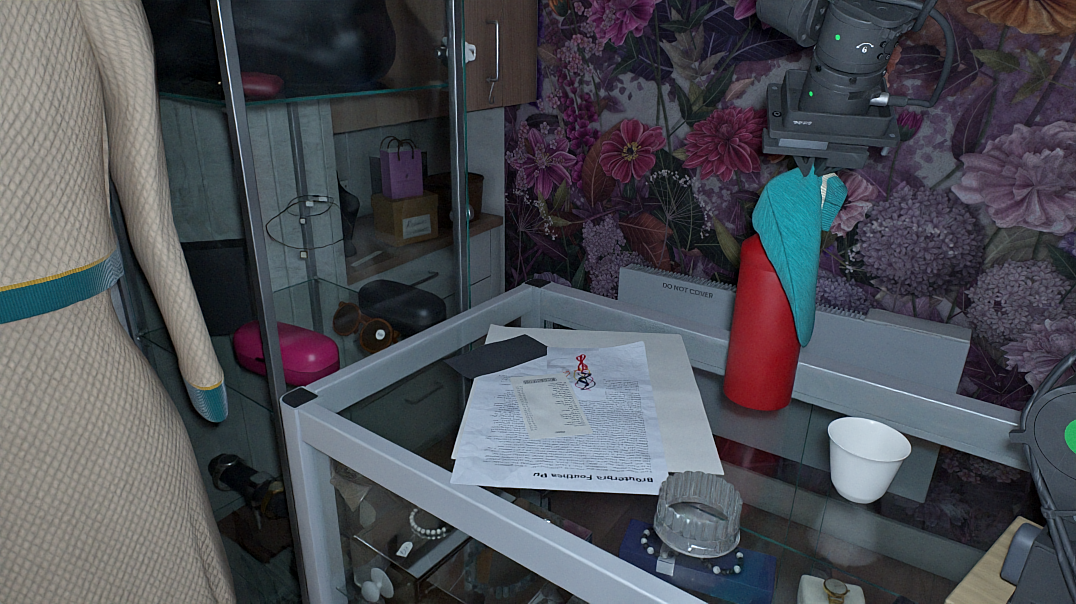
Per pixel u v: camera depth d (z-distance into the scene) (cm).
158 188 68.3
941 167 147.9
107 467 71.1
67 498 68.8
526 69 190.0
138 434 73.5
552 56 190.2
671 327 99.4
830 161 60.0
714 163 174.8
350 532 117.3
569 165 198.3
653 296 186.6
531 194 208.8
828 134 58.1
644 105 180.1
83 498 69.9
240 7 84.7
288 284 137.7
